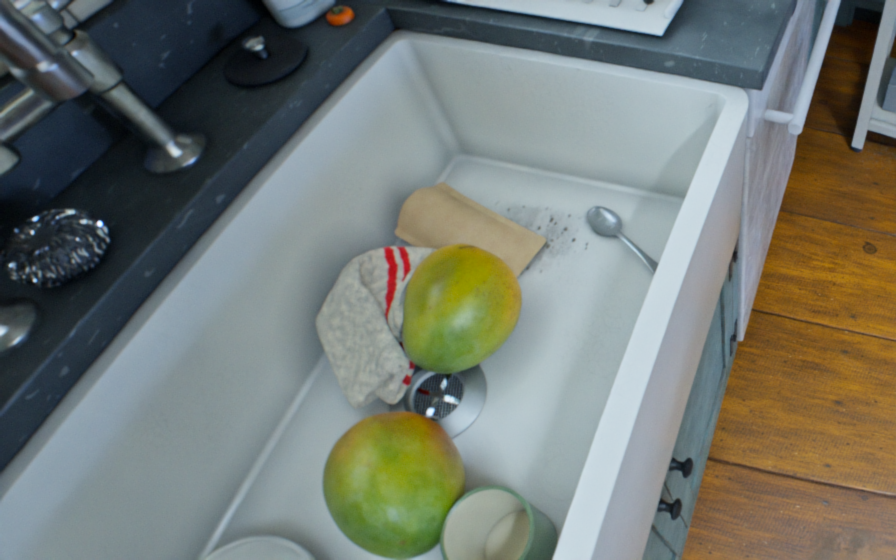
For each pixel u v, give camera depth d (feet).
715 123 2.242
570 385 2.129
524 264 2.348
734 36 2.139
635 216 2.576
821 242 5.400
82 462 1.236
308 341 1.936
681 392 2.072
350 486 1.403
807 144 6.042
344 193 1.981
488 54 2.096
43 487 1.156
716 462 4.220
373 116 2.041
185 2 1.613
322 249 1.929
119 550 1.349
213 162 1.531
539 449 1.986
